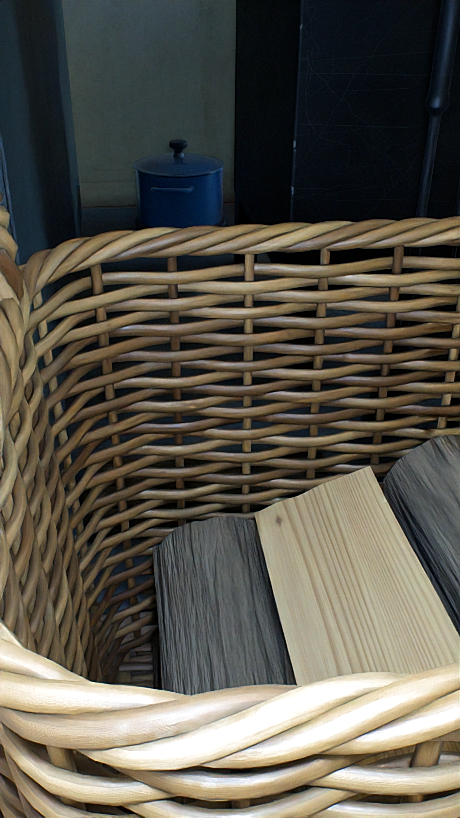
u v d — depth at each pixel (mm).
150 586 547
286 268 447
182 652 425
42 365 653
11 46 591
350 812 189
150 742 160
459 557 417
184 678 411
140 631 566
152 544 531
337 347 473
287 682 399
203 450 499
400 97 759
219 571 462
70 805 191
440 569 426
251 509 683
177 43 1409
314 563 429
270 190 909
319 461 514
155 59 1418
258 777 170
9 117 554
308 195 800
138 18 1378
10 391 284
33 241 648
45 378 401
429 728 163
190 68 1434
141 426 485
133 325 450
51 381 418
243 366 470
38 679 166
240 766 161
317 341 473
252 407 487
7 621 254
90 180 1519
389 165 794
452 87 761
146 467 503
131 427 478
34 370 386
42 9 878
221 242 430
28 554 298
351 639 384
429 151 595
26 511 316
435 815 189
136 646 564
